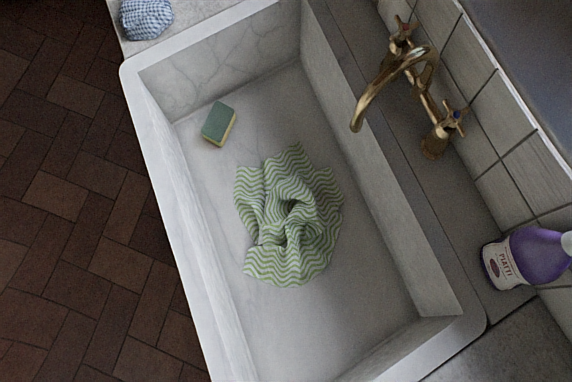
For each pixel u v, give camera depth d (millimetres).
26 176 1676
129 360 1460
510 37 568
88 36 1889
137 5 790
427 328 717
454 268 668
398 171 720
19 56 1851
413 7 697
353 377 718
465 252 676
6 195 1651
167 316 1507
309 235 887
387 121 752
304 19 899
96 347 1474
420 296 817
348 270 874
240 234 899
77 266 1565
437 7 631
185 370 1450
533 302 652
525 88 544
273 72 1027
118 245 1589
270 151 961
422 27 694
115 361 1459
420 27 696
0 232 1606
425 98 685
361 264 878
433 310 775
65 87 1806
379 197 837
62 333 1489
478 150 664
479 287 659
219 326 650
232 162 952
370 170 830
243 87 1013
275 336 833
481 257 663
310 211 852
